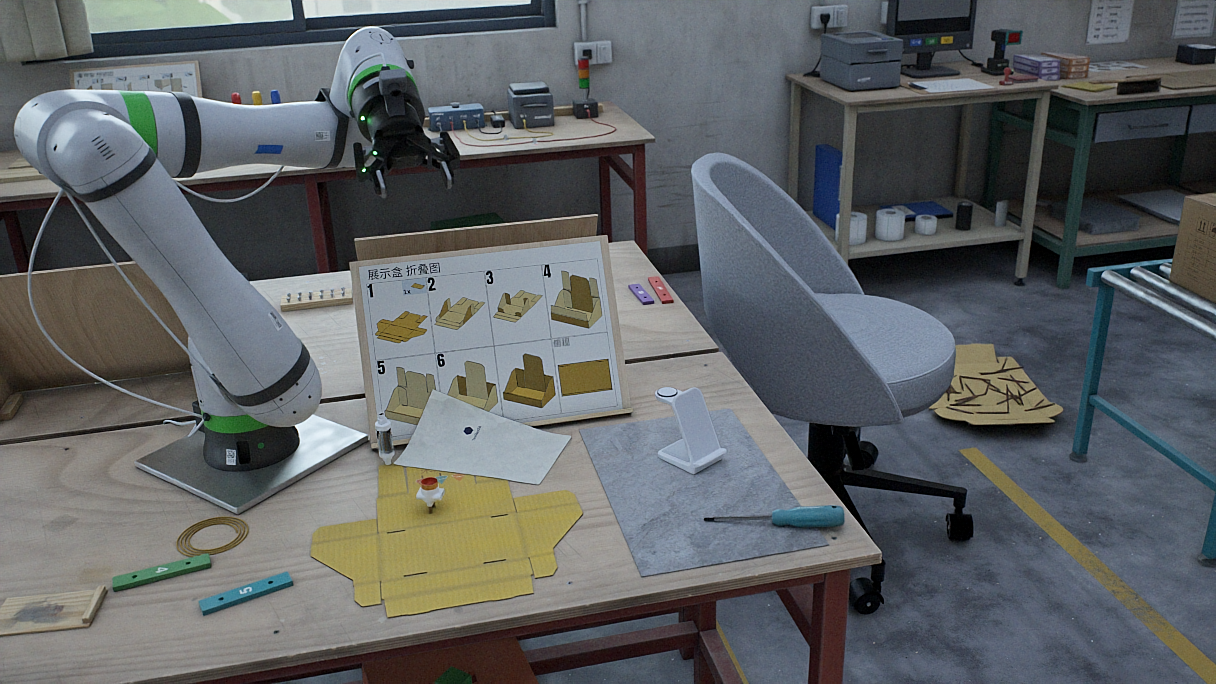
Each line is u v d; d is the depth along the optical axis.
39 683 1.285
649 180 4.586
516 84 4.026
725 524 1.546
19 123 1.411
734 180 2.748
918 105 4.076
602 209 4.494
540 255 1.863
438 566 1.475
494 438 1.793
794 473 1.671
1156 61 4.816
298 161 1.648
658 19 4.324
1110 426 3.382
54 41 3.690
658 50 4.374
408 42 4.139
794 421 3.485
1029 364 3.813
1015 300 4.363
